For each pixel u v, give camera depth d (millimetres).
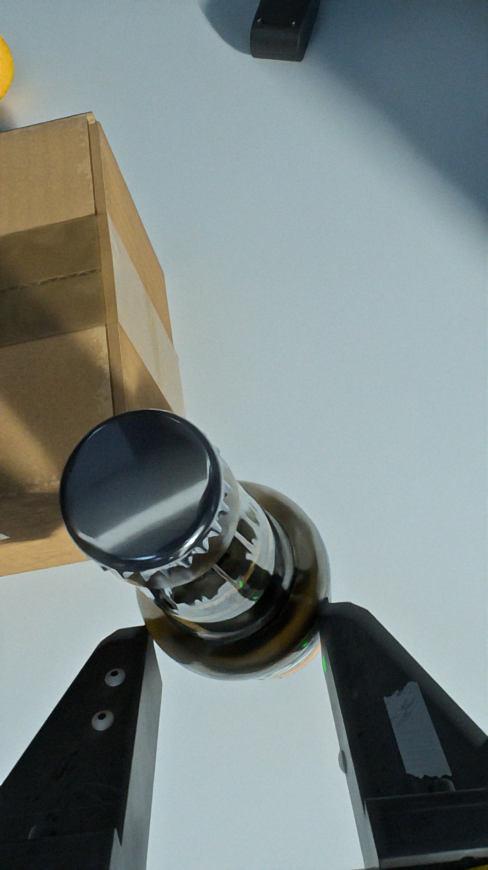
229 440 341
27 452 221
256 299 369
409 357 344
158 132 422
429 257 363
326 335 355
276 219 386
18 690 311
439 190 377
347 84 415
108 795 154
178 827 282
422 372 340
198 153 412
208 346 362
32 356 234
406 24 426
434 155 386
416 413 332
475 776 147
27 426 224
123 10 467
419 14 427
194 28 451
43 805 153
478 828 130
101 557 103
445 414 330
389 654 183
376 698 170
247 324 364
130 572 103
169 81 437
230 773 286
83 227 250
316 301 363
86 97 442
